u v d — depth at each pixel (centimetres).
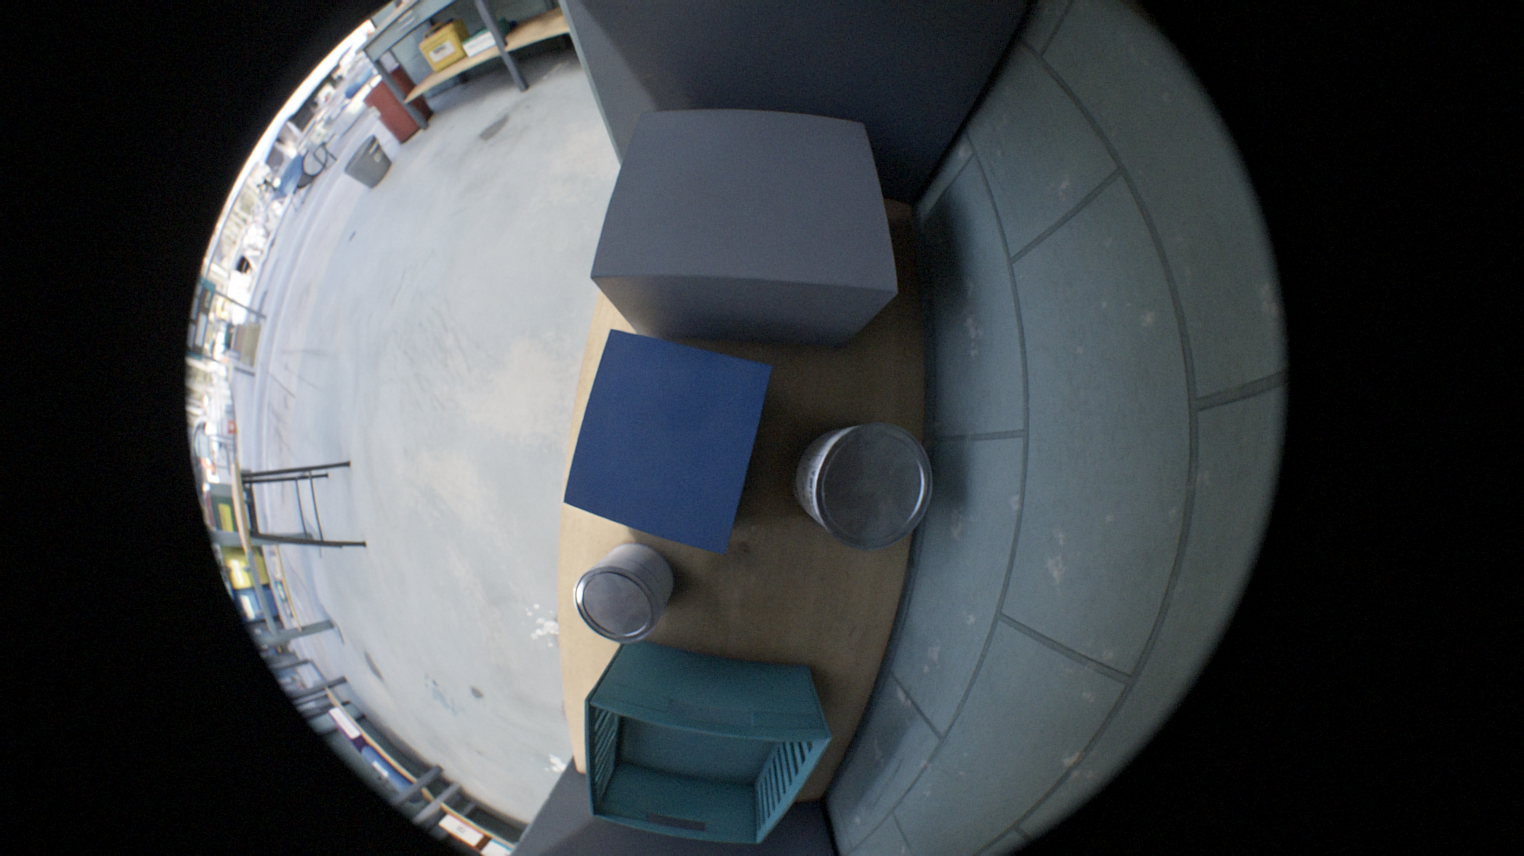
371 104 63.7
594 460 36.3
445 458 72.4
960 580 35.2
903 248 59.7
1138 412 14.2
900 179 55.8
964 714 21.1
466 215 89.1
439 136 103.8
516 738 51.5
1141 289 13.7
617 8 25.7
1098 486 17.7
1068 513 20.7
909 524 35.1
